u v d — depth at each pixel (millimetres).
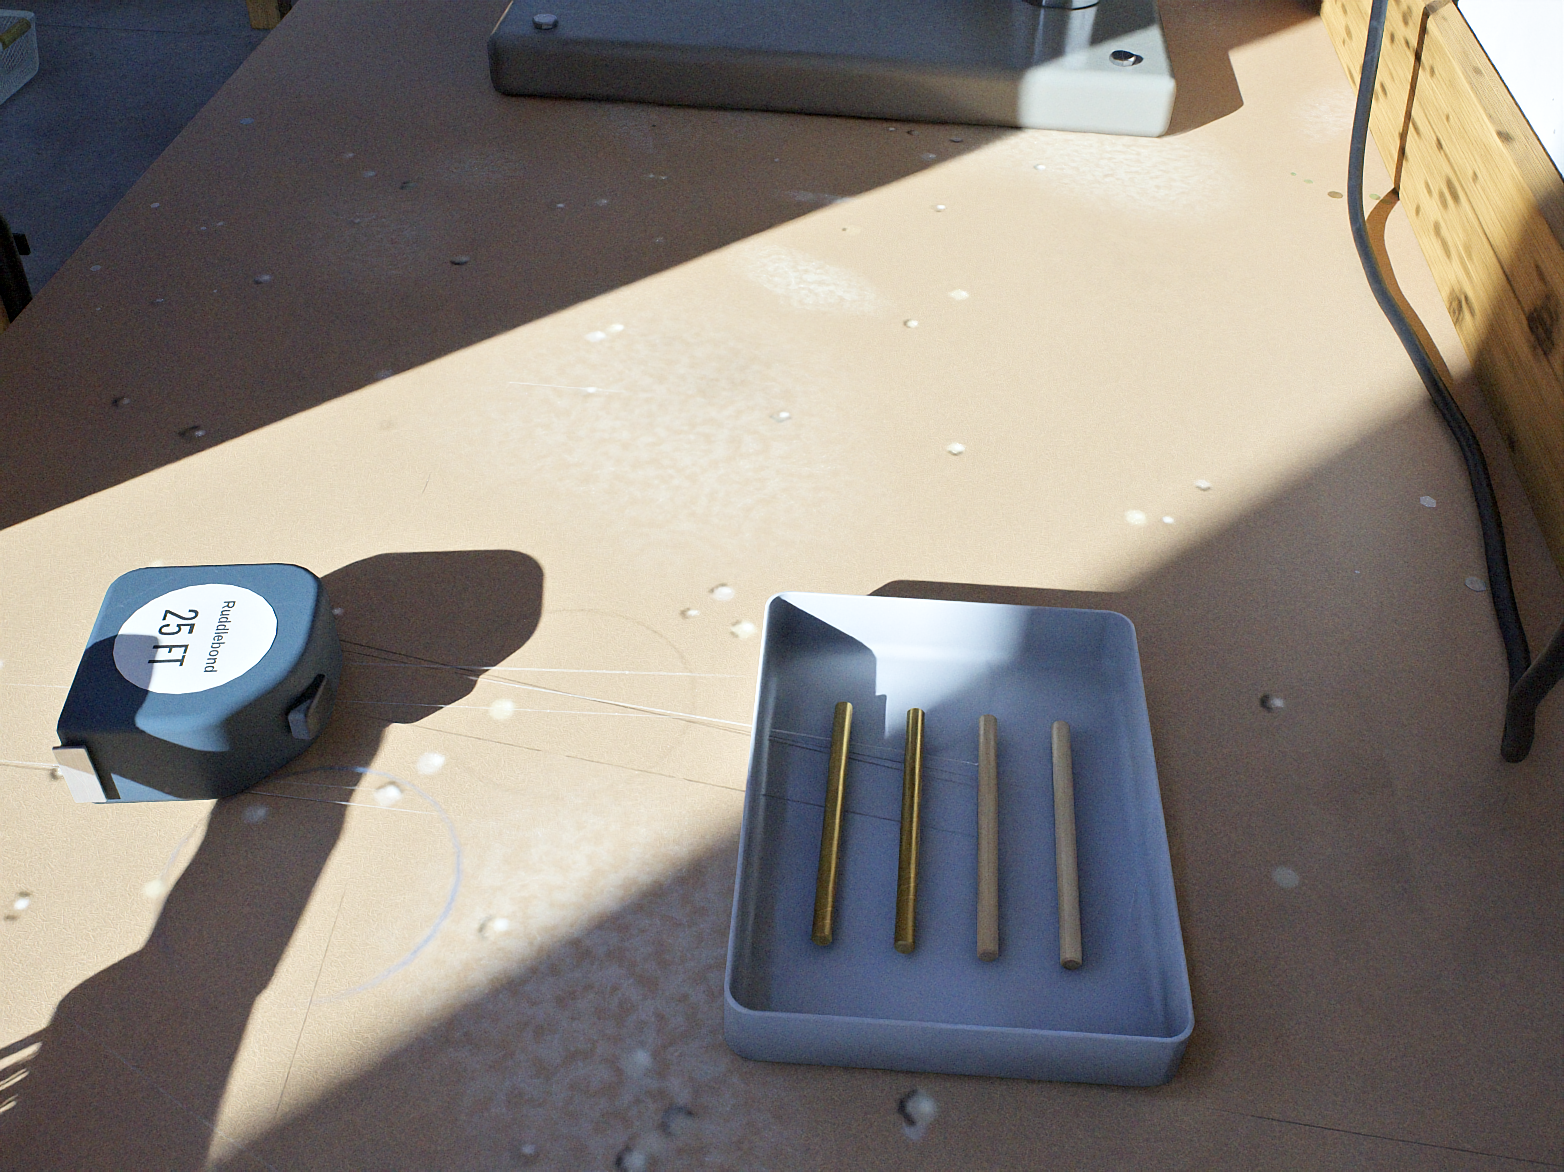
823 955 424
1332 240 737
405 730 485
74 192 2596
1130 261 716
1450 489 592
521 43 810
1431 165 725
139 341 646
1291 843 459
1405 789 476
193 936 425
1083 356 655
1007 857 451
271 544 550
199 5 3220
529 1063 398
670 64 808
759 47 805
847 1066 398
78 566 539
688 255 710
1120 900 440
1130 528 569
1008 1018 410
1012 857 451
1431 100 732
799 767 475
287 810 459
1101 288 697
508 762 476
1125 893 442
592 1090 393
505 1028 406
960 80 799
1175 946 404
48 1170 373
